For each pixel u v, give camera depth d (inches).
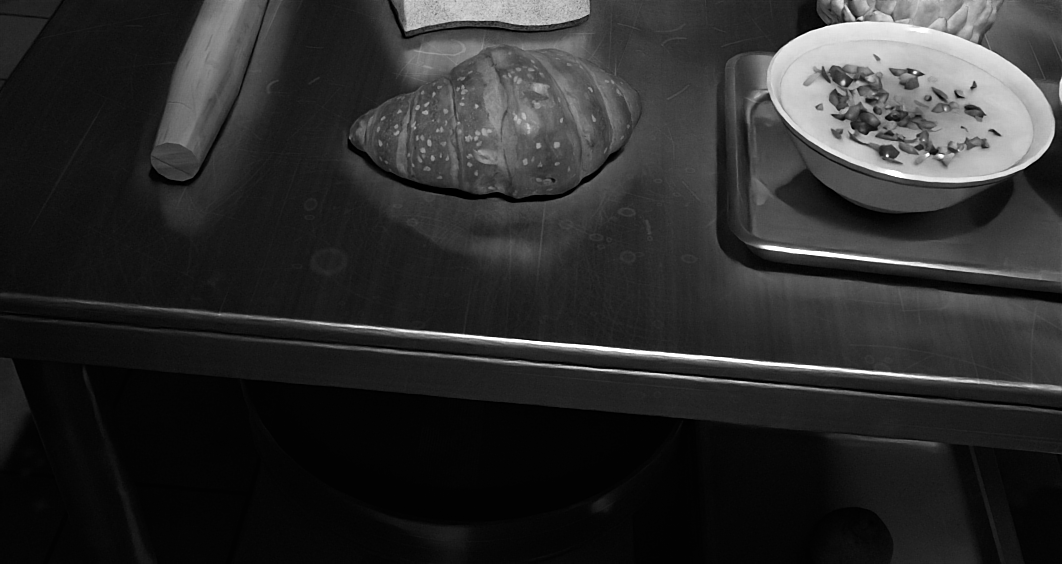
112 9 25.99
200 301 19.66
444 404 37.96
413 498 35.25
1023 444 20.12
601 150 21.88
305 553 33.72
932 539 43.54
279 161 22.47
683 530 46.39
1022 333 20.12
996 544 42.61
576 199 22.11
